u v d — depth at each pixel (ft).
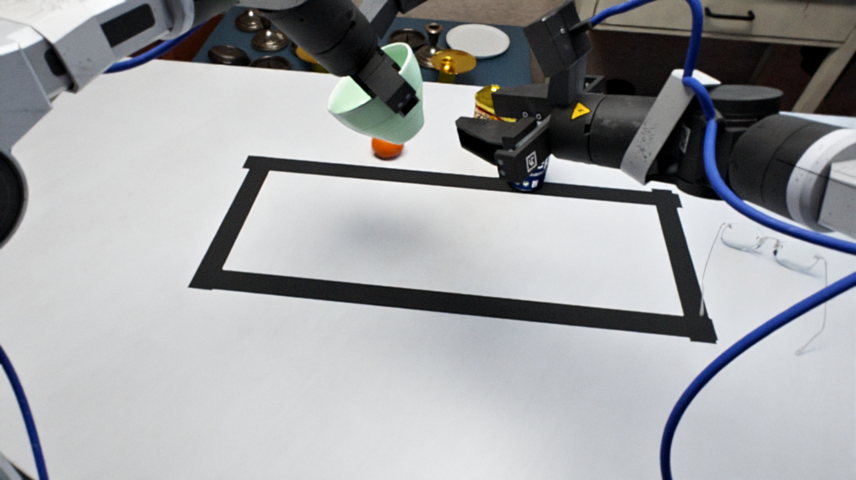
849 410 1.975
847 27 4.131
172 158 2.751
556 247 2.447
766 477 1.805
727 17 4.026
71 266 2.277
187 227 2.446
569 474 1.788
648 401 1.969
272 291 2.230
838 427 1.930
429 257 2.381
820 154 0.934
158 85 3.170
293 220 2.498
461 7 5.398
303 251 2.378
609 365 2.061
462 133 1.657
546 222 2.548
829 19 4.097
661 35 5.438
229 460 1.778
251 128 2.935
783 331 2.192
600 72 5.801
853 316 2.254
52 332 2.067
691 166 1.232
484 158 1.549
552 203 2.635
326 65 1.515
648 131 1.261
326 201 2.587
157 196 2.568
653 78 5.800
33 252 2.319
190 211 2.512
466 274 2.326
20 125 0.820
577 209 2.614
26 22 0.819
